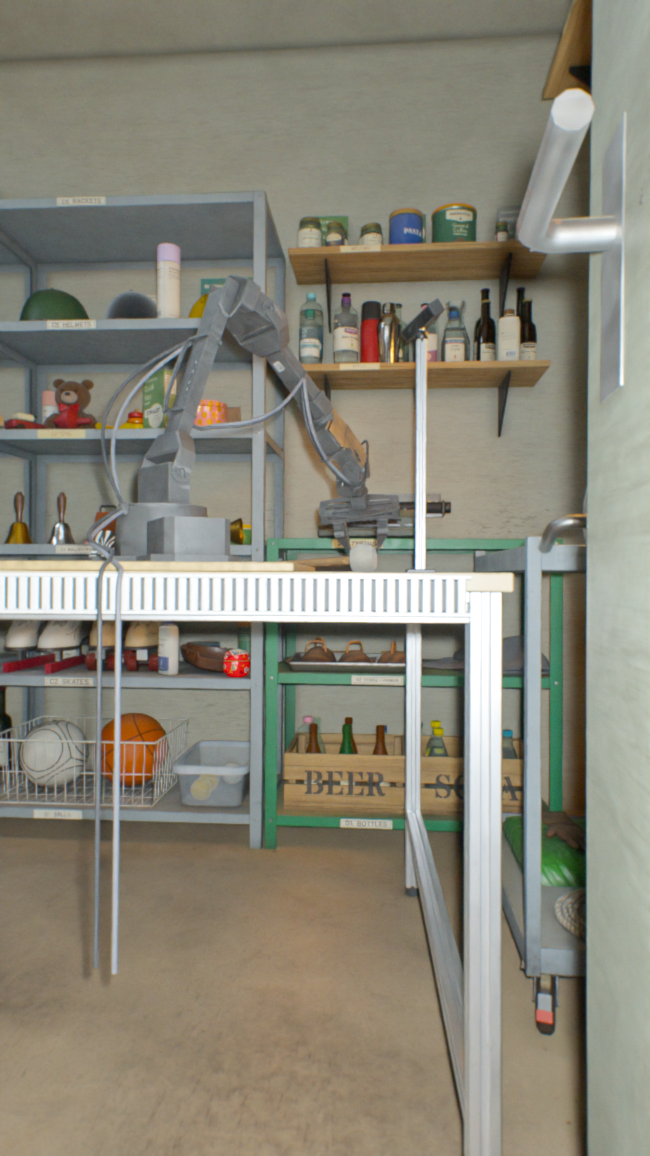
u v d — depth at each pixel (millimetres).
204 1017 1335
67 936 1631
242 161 2644
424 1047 1255
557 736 2085
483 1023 813
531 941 1285
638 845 398
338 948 1582
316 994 1409
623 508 428
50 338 2378
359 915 1735
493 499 2566
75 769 2367
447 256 2385
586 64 1904
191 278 2657
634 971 406
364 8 2447
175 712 2654
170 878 1941
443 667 2257
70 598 789
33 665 2423
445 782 2164
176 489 999
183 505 987
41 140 2705
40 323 2216
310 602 776
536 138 2560
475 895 806
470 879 806
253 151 2641
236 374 2642
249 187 2641
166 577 798
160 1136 1057
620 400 436
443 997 1040
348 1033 1291
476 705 807
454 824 2109
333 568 2610
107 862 2047
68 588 789
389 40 2588
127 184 2678
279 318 1111
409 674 1845
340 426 1239
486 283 2572
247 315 1108
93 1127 1074
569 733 2541
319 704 2612
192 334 2324
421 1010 1360
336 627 2608
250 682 2159
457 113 2583
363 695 2599
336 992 1416
